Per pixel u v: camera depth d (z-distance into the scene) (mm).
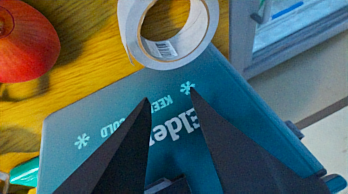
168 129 203
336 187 139
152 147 196
